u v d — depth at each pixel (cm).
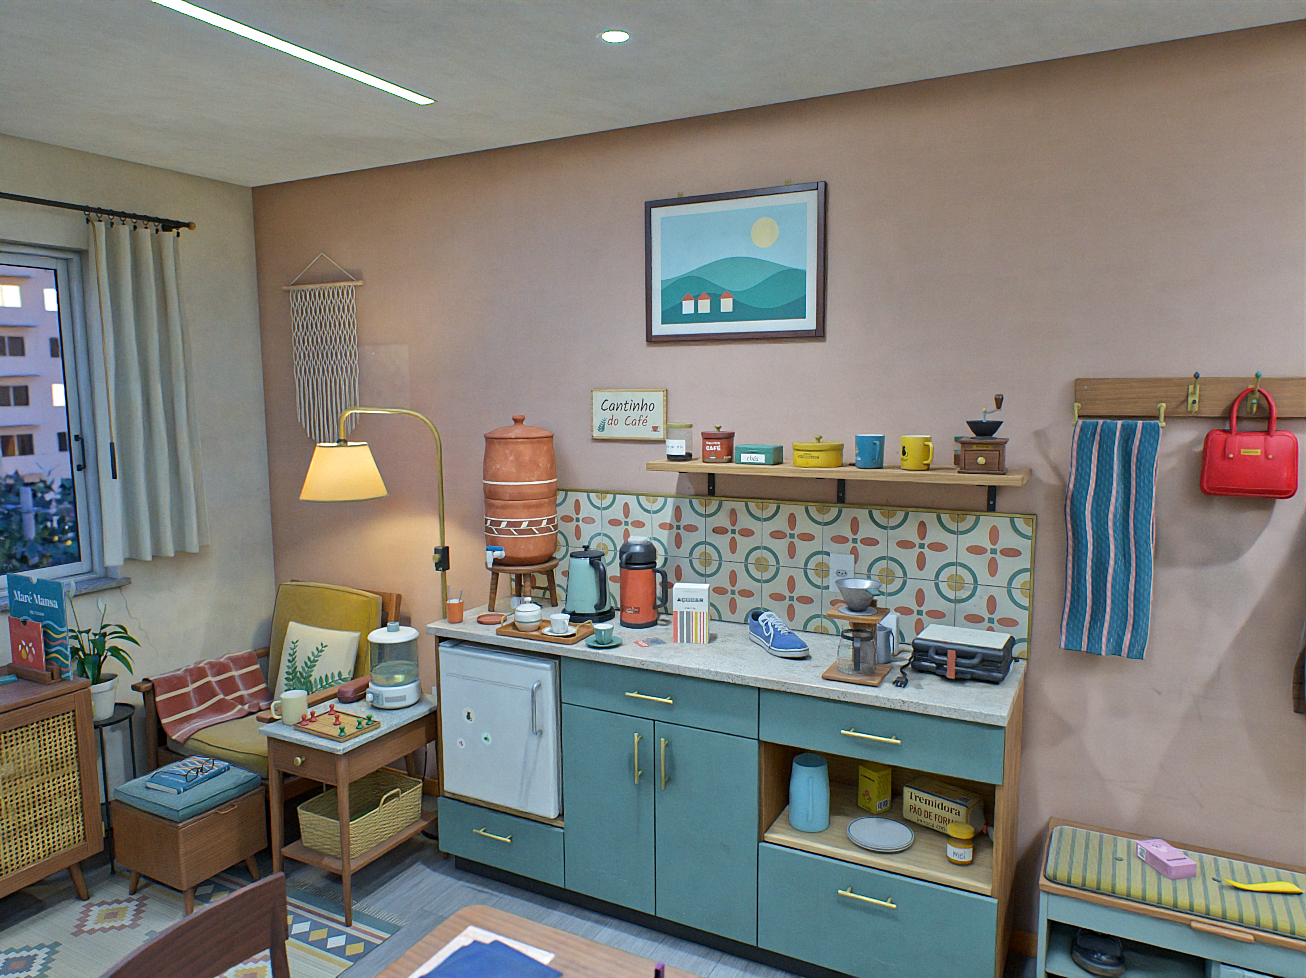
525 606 284.2
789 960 254.5
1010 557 251.9
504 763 286.0
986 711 214.1
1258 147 216.3
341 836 274.2
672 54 226.0
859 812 261.4
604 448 311.3
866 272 263.0
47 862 276.1
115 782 338.9
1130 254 231.2
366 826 287.9
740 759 247.7
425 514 352.9
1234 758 232.5
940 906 225.8
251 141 303.5
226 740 319.2
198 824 279.8
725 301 283.1
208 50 220.6
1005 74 240.2
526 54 225.1
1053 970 225.9
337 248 359.4
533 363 321.3
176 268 341.5
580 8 197.7
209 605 370.4
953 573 259.7
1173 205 225.6
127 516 332.0
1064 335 240.4
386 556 365.1
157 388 330.1
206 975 149.9
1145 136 226.8
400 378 351.3
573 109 270.9
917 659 242.0
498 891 296.9
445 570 328.0
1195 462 229.4
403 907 288.3
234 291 373.6
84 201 318.7
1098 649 236.0
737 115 276.0
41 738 273.7
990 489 252.7
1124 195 230.4
